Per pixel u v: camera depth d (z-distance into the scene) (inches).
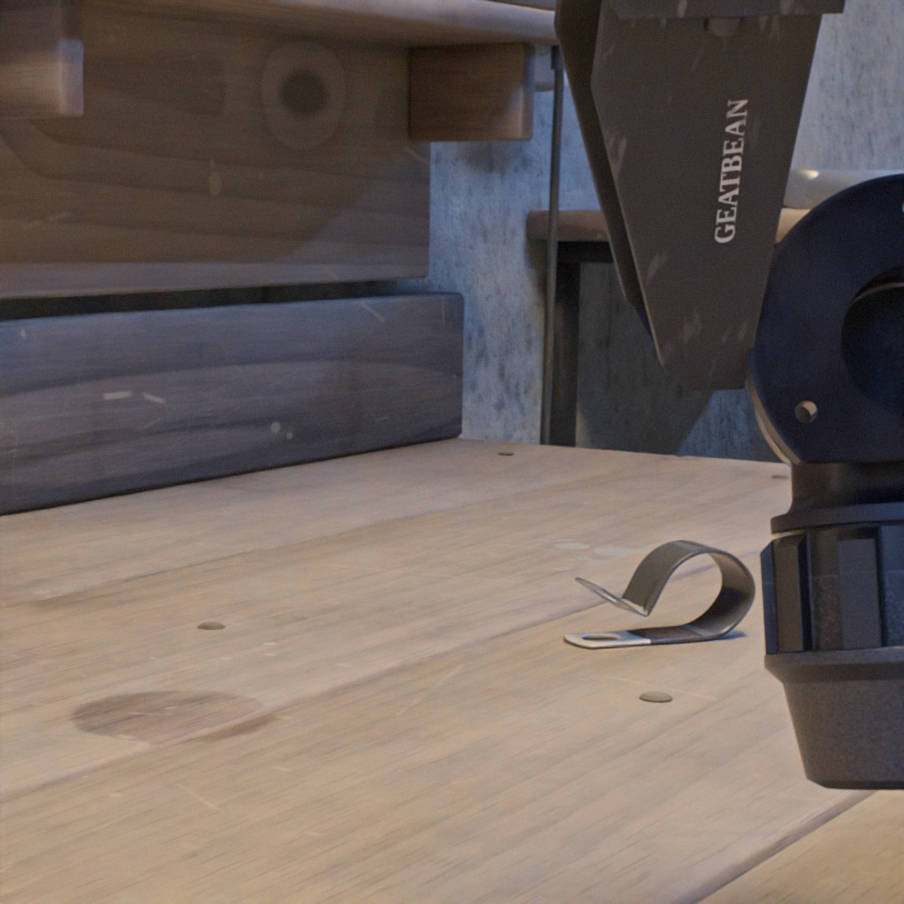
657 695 24.41
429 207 49.30
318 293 47.54
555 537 36.12
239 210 43.31
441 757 21.88
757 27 12.44
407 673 25.74
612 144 12.78
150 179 40.89
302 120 44.84
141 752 22.19
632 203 13.06
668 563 27.52
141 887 17.71
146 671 25.71
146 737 22.56
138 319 40.83
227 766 21.48
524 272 55.16
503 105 46.71
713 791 20.70
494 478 43.87
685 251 13.33
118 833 19.21
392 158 47.83
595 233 53.67
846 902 17.44
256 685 24.99
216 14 39.70
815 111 70.13
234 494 41.29
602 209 14.09
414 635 27.91
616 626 28.67
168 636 27.77
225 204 42.90
